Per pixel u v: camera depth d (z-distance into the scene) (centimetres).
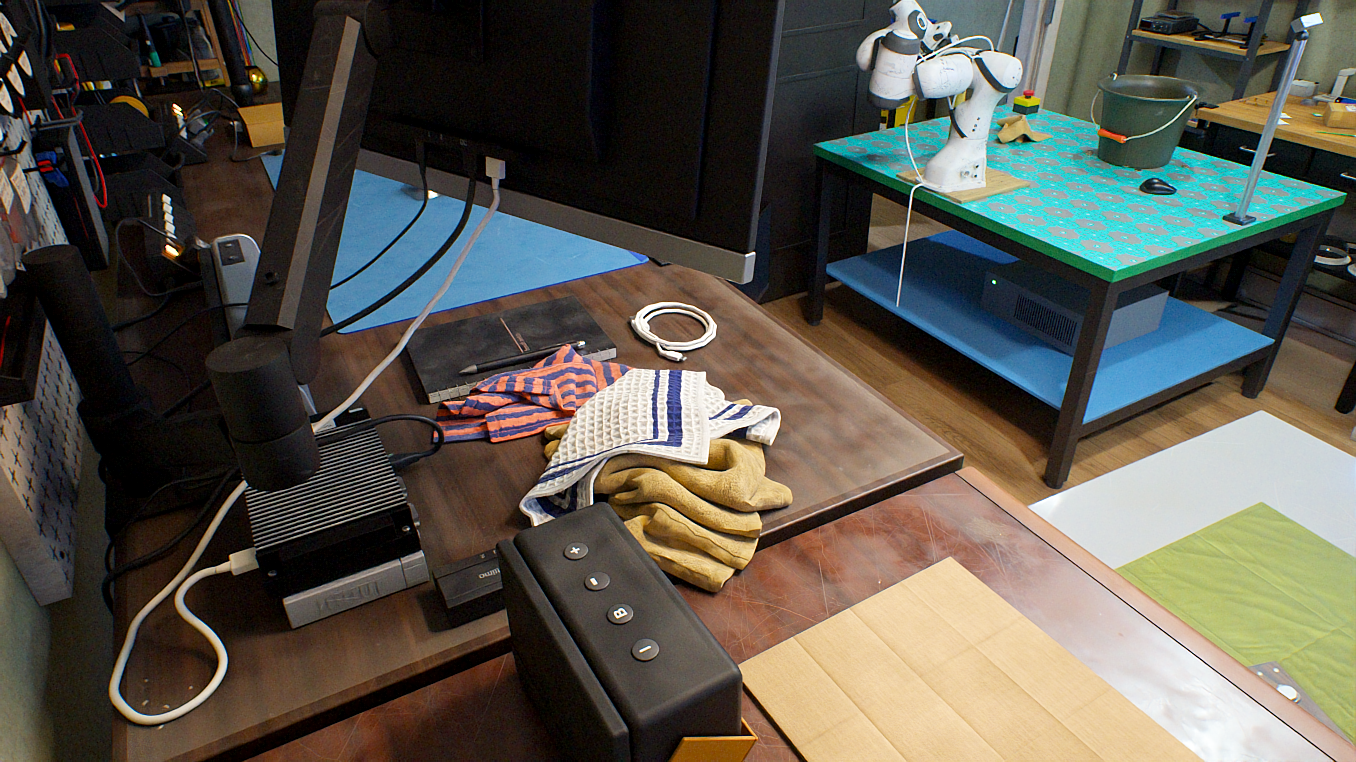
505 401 87.2
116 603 67.8
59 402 84.3
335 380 94.8
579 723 48.5
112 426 72.6
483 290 112.4
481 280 115.0
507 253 122.2
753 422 80.6
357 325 105.0
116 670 61.6
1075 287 292.0
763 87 61.1
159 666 62.5
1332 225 306.4
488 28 70.7
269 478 56.0
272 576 63.1
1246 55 314.8
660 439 76.9
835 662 61.7
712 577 67.6
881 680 60.3
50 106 127.3
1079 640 63.5
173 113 167.7
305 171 59.1
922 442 83.3
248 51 241.8
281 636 64.6
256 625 65.6
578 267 117.8
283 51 93.6
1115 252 232.3
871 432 84.8
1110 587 67.8
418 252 123.1
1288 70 226.9
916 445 82.9
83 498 91.8
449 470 81.0
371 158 89.7
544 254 121.7
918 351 333.6
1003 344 289.9
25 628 65.4
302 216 58.0
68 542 73.8
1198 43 328.6
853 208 371.0
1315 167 277.9
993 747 55.9
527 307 105.6
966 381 315.0
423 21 74.2
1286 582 132.6
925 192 273.9
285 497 68.7
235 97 188.4
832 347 337.4
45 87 83.8
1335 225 306.0
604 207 73.0
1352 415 292.8
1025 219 252.8
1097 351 238.3
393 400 91.3
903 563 70.4
